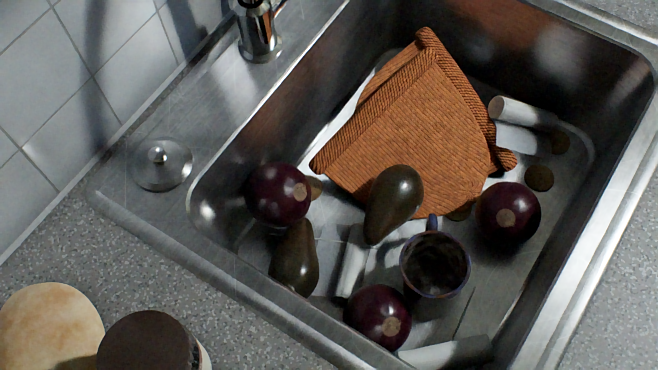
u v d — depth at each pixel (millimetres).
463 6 891
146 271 677
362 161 887
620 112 854
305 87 845
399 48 1012
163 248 684
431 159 883
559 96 915
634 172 716
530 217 805
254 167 825
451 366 732
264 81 781
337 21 838
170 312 657
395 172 830
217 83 781
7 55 564
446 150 883
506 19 866
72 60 633
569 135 939
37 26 576
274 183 785
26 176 657
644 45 795
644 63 789
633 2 829
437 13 928
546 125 913
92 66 661
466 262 764
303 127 895
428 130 887
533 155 925
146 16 695
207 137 747
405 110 889
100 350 539
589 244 679
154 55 739
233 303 660
